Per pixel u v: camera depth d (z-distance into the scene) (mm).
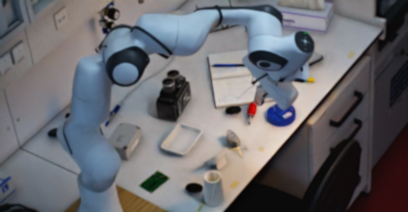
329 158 3081
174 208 3154
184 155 3325
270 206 3587
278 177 3859
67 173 3319
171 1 3938
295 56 2737
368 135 4121
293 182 3823
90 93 2730
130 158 3348
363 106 3938
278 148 3325
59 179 3300
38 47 3064
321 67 3633
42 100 3456
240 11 2770
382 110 4302
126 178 3276
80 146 2835
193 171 3275
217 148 3349
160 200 3186
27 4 2905
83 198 2972
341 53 3686
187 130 3425
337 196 3171
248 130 3405
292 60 2754
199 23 2700
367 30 3779
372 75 3926
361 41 3731
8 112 3325
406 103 4543
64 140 2885
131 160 3341
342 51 3694
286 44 2726
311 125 3567
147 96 3591
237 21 2790
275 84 2906
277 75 2837
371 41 3725
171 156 3339
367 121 4030
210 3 4006
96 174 2800
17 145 3420
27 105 3396
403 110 4540
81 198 2990
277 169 3834
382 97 4249
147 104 3557
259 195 3635
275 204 3593
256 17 2769
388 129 4449
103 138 2856
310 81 3565
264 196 3629
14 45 2968
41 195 3250
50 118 3526
